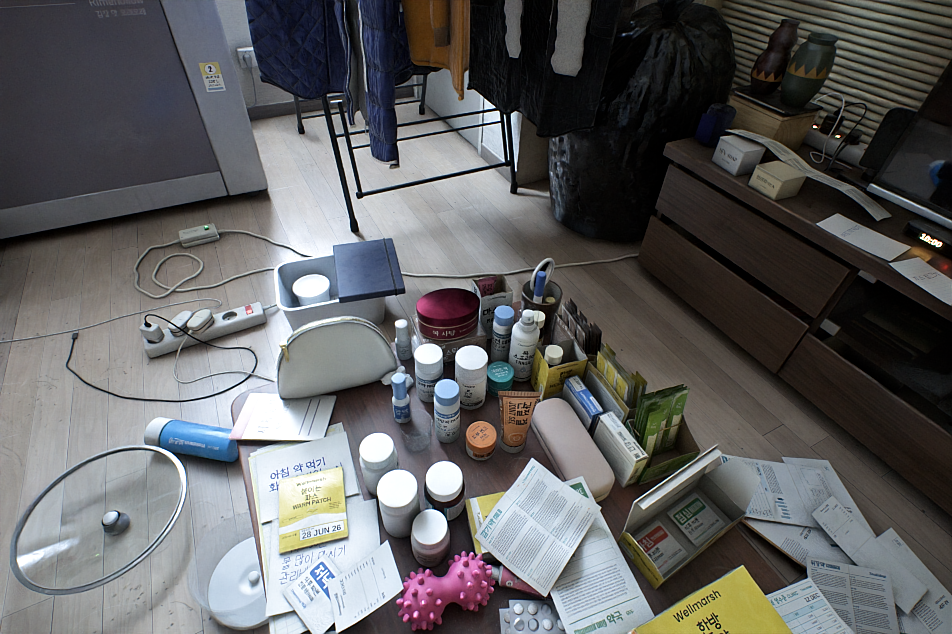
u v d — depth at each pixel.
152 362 1.258
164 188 1.676
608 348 0.737
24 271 1.504
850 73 1.287
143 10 1.373
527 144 1.887
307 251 1.623
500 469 0.713
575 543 0.594
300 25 1.322
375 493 0.672
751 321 1.255
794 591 0.598
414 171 2.052
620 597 0.561
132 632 0.829
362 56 1.141
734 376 1.283
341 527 0.636
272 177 1.978
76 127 1.467
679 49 1.313
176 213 1.765
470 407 0.782
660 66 1.310
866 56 1.251
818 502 0.989
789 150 1.185
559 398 0.809
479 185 1.983
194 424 1.058
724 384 1.263
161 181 1.661
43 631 0.826
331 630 0.560
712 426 1.167
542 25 1.256
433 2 0.878
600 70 1.242
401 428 0.758
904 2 1.151
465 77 2.099
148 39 1.417
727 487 0.655
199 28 1.449
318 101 2.466
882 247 0.974
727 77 1.407
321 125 2.363
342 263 1.328
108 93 1.452
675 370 1.292
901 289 0.922
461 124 2.267
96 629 0.831
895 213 1.074
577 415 0.761
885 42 1.207
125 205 1.654
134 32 1.394
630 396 0.715
